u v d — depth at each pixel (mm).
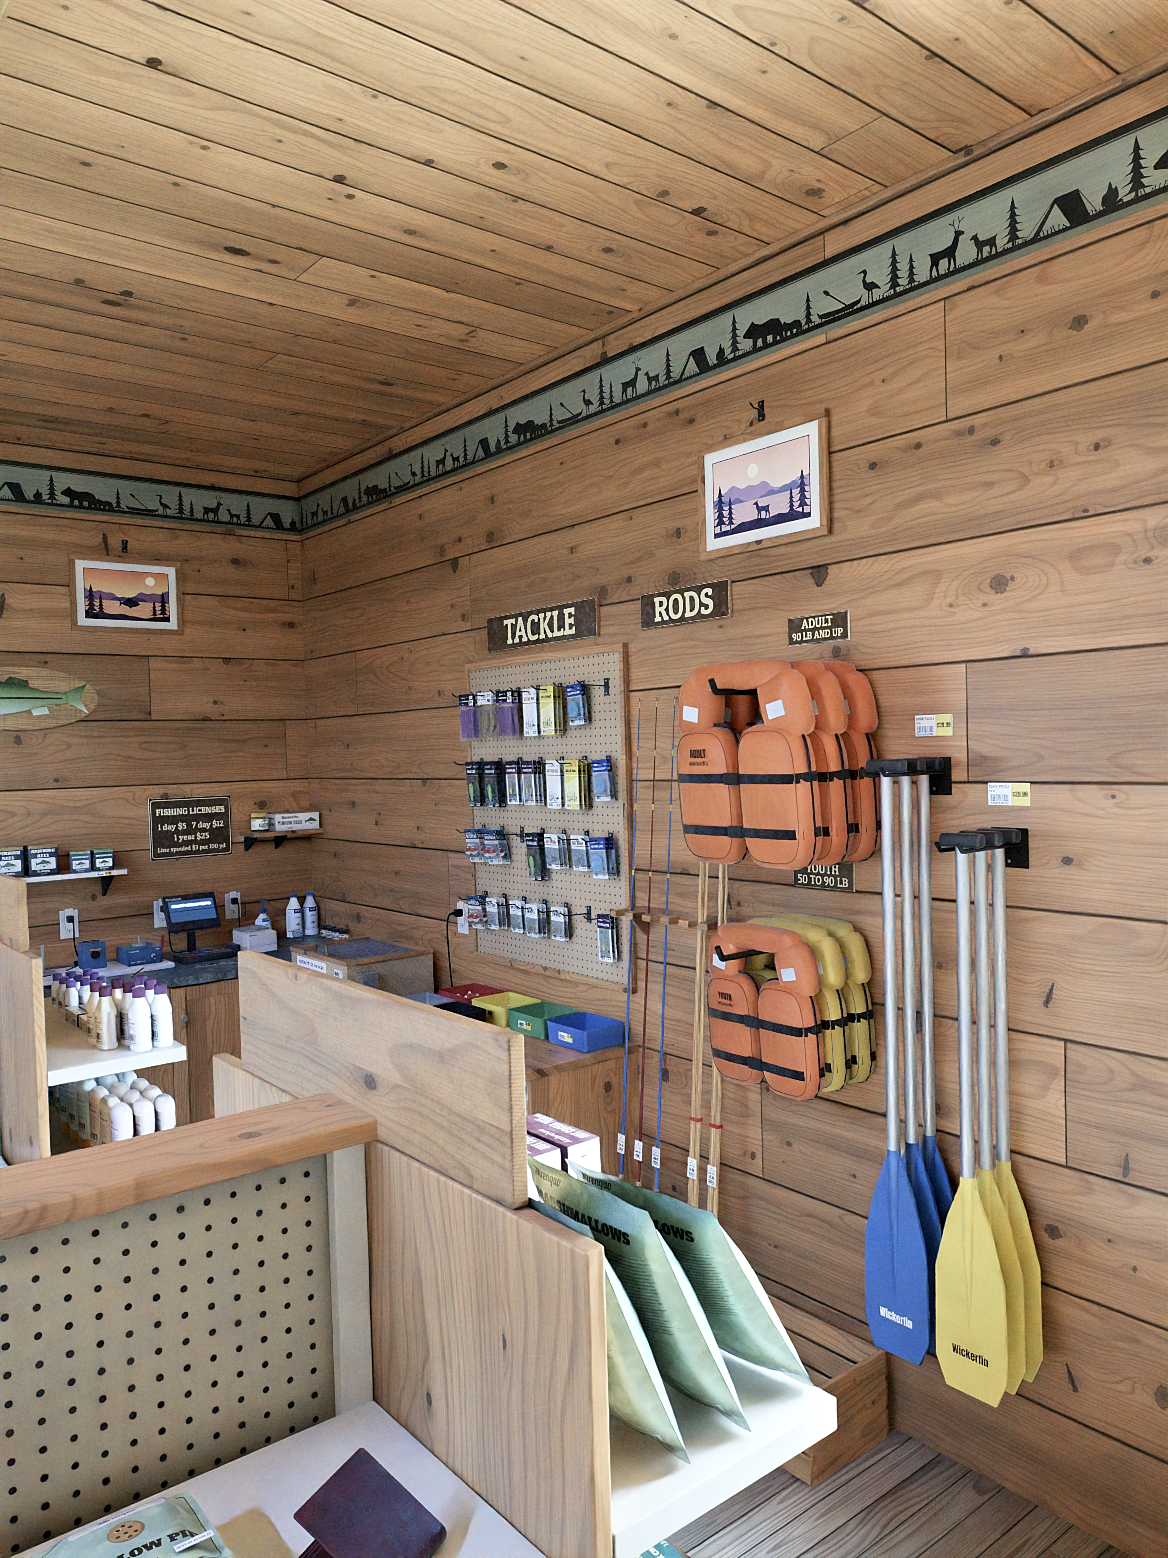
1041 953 2459
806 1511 2521
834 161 2540
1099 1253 2385
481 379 3958
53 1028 2674
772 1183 3106
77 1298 999
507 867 4012
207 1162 1032
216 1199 1078
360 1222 1157
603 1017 3598
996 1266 2359
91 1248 1006
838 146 2476
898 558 2703
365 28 2029
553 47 2099
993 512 2504
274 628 5192
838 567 2843
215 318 3344
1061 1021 2429
